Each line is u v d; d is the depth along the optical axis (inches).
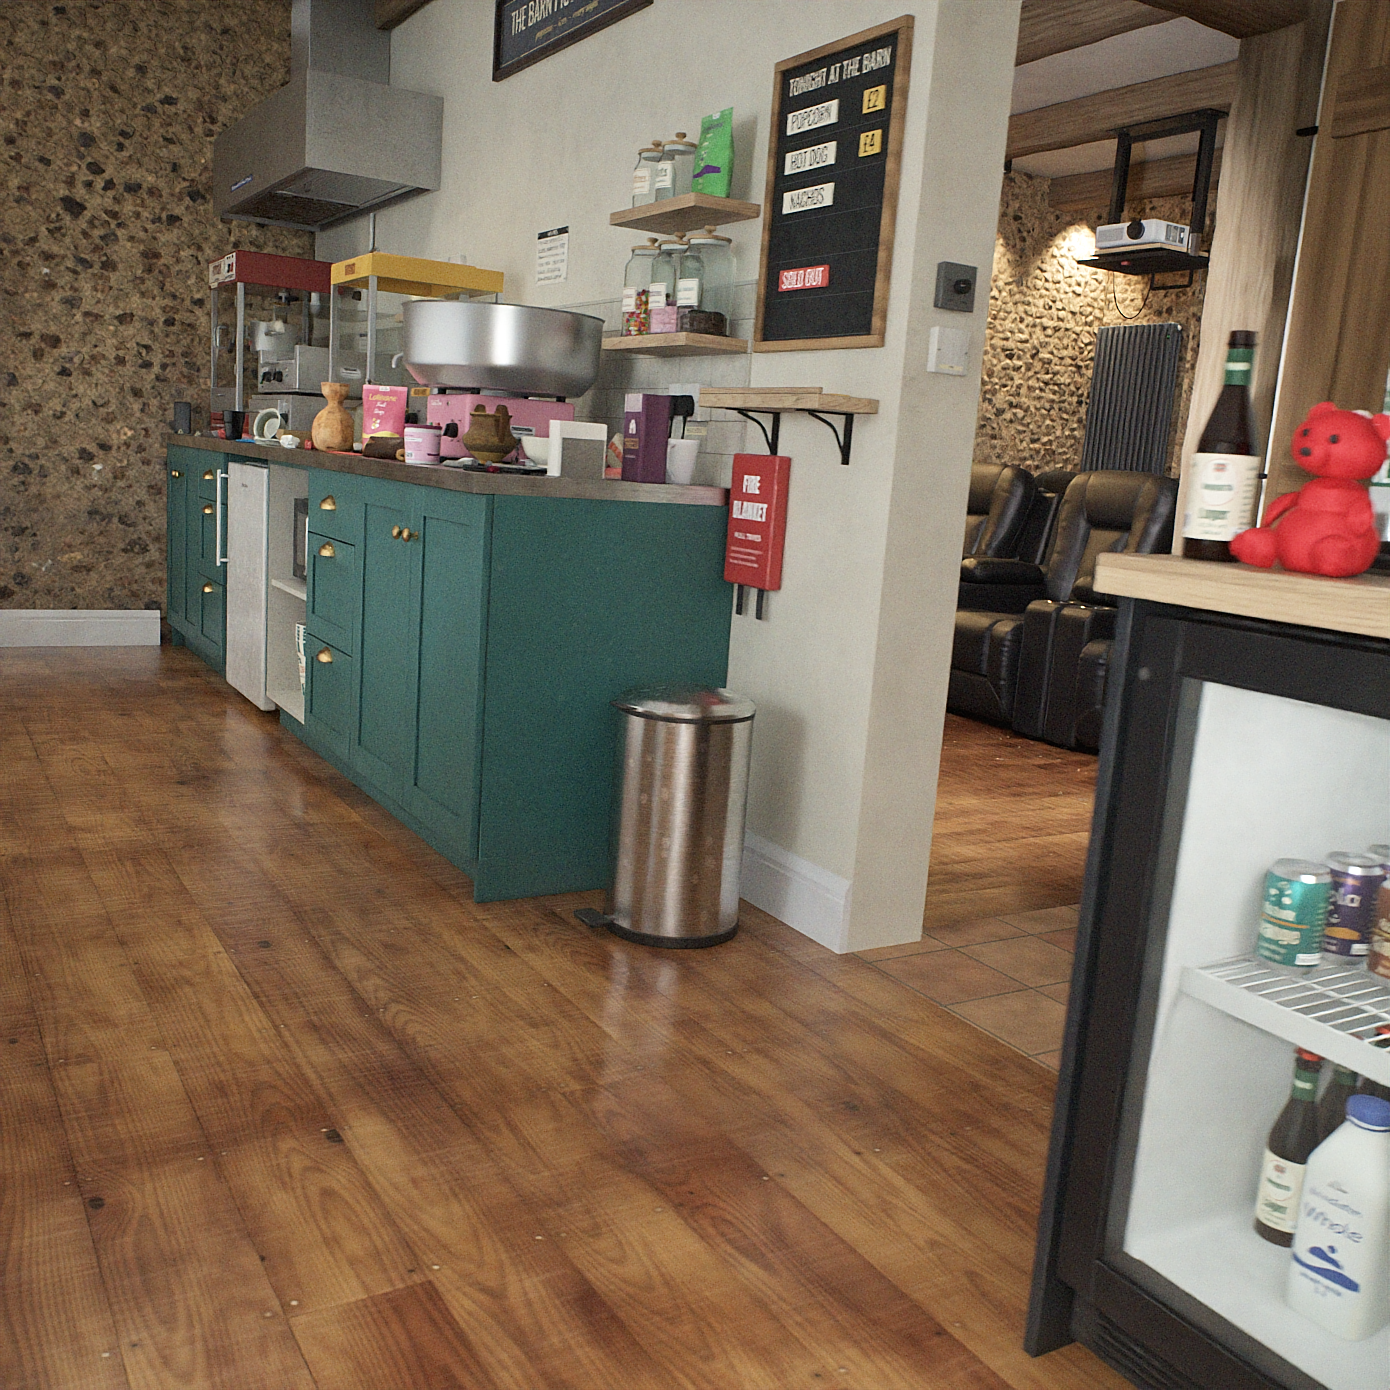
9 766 146.59
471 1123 77.35
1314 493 48.79
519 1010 93.24
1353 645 47.52
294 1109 77.45
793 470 113.00
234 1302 60.08
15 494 217.15
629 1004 95.58
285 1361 56.53
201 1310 59.38
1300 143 122.05
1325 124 117.82
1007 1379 58.73
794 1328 61.14
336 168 173.54
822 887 110.24
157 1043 84.37
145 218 219.28
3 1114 74.58
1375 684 45.35
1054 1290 60.06
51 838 123.08
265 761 156.95
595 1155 74.85
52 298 214.49
